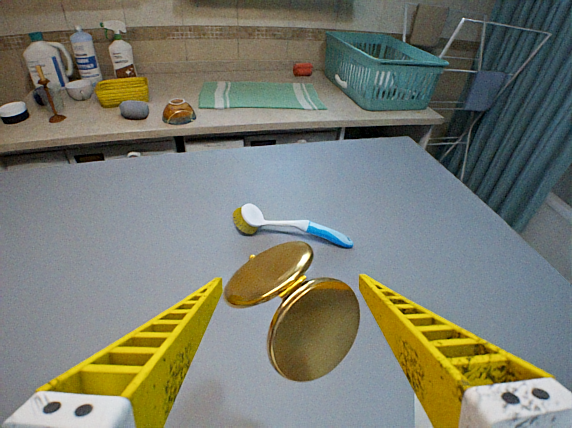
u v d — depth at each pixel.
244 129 1.056
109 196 0.764
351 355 0.505
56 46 1.101
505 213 1.691
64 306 0.523
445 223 0.786
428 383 0.097
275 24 1.412
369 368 0.489
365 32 1.543
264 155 0.971
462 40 1.701
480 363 0.089
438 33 1.557
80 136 0.914
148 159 0.906
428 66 1.140
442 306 0.591
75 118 1.001
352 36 1.464
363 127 1.605
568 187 1.924
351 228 0.744
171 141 1.066
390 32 1.573
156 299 0.555
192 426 0.406
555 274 0.675
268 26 1.410
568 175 1.917
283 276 0.181
